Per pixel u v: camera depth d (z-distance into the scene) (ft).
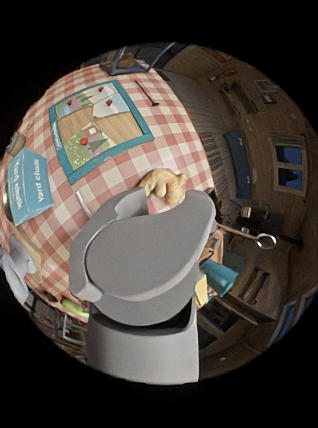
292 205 3.116
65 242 0.469
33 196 0.178
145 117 0.559
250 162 4.568
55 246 0.417
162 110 0.598
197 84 2.772
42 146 0.199
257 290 3.963
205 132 3.916
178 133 0.737
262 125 2.444
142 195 0.365
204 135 3.923
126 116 0.480
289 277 2.243
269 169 3.994
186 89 2.664
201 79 2.294
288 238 3.465
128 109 0.448
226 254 7.677
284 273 3.029
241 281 5.577
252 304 3.082
